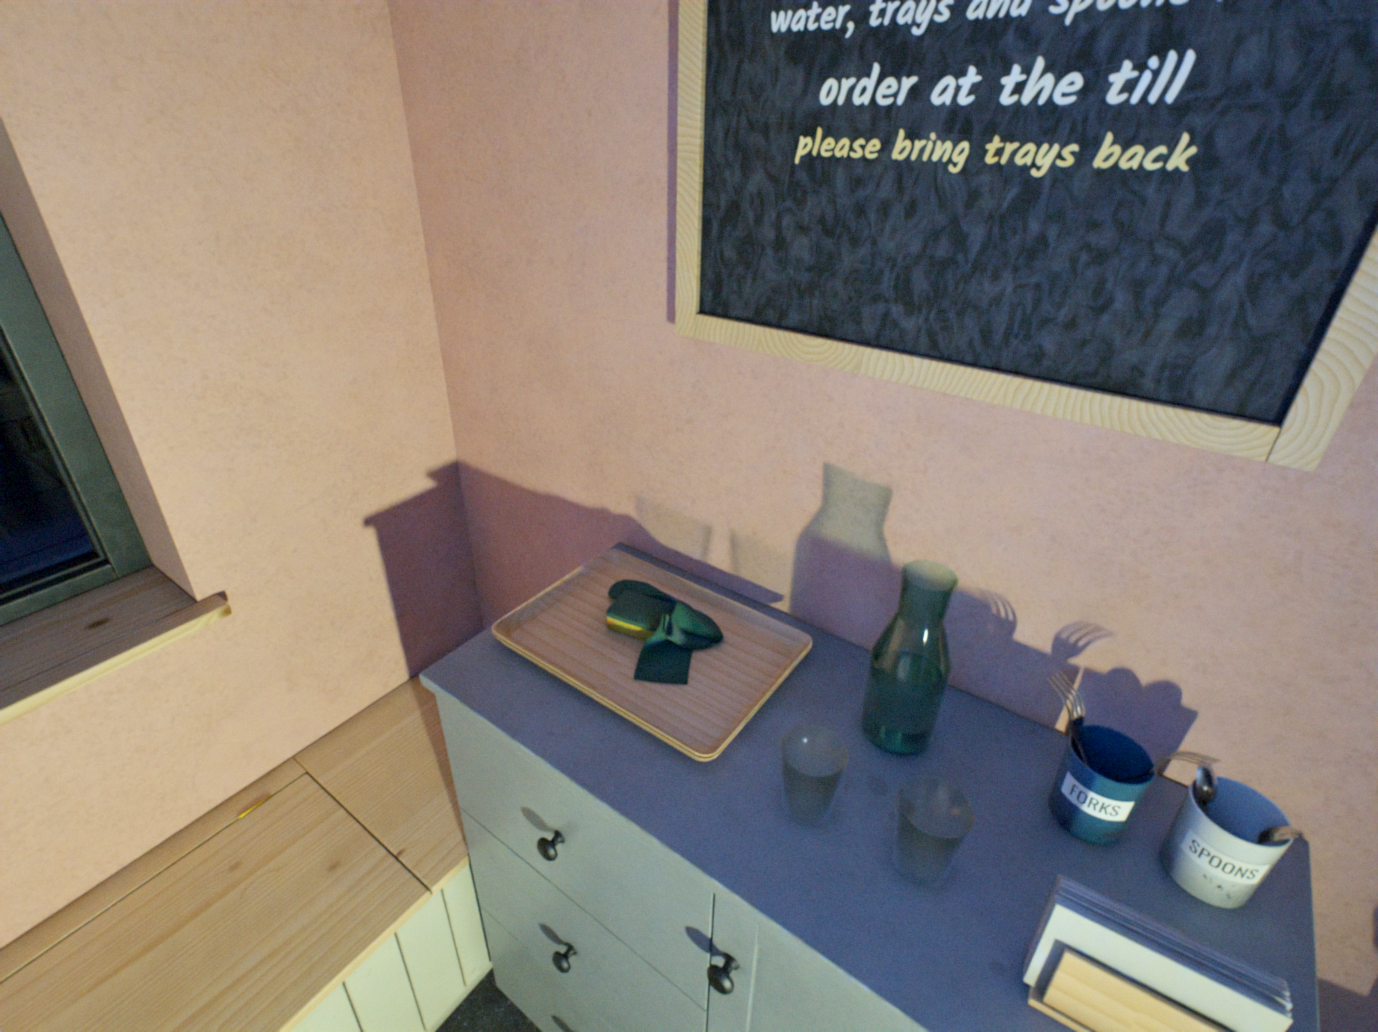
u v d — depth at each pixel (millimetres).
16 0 822
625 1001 1031
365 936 1116
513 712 936
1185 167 619
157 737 1199
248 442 1175
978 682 962
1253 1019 536
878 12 715
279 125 1073
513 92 1059
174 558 1170
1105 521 784
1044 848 769
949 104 708
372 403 1339
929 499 903
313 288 1186
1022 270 726
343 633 1439
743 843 771
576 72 978
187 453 1105
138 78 928
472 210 1212
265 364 1160
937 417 855
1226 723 790
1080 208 676
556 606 1120
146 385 1034
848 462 954
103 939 1115
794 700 959
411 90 1190
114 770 1159
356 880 1196
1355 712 713
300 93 1084
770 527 1080
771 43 790
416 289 1342
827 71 766
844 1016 718
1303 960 674
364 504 1390
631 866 858
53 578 1187
